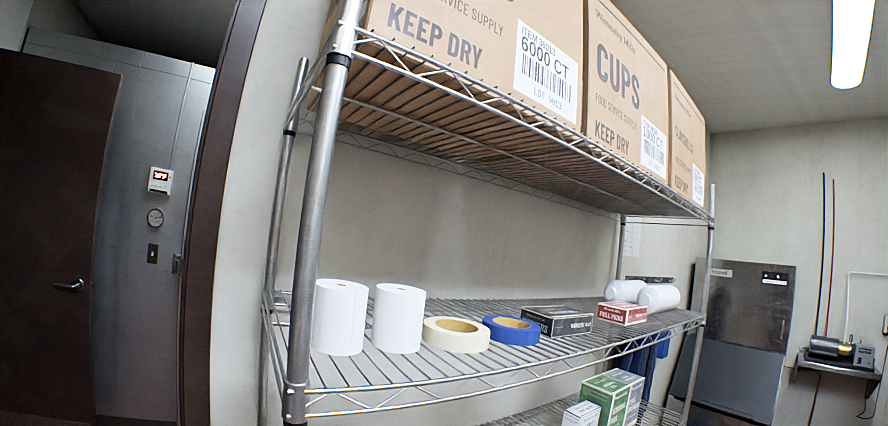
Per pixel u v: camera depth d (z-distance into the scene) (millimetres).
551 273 1255
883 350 1209
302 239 322
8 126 928
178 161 1787
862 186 1496
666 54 1756
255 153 696
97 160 1250
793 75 1463
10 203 950
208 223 627
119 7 1745
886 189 1333
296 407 307
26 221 1008
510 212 1128
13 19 988
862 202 1490
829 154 1733
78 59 1369
